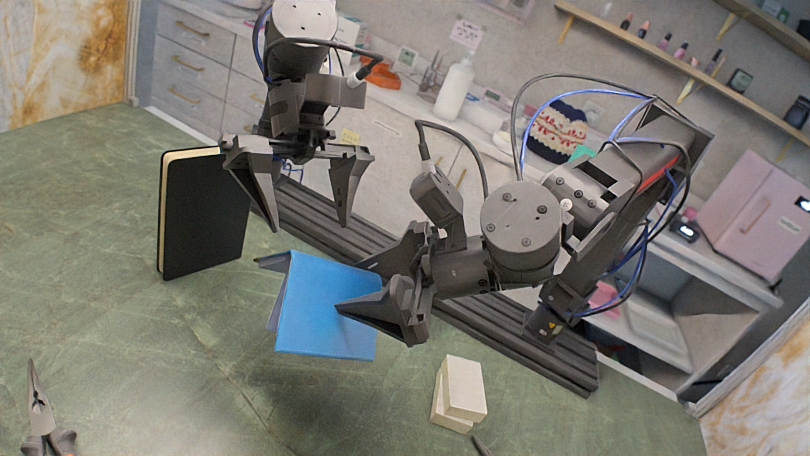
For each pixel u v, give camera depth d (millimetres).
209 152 549
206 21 1375
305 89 378
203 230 608
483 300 801
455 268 376
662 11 1368
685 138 466
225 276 664
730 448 678
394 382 622
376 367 632
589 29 1469
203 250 631
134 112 950
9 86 682
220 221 623
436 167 380
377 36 1710
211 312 599
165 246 570
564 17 1477
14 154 680
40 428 368
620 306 1611
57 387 424
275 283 693
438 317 771
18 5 616
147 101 1991
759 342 1756
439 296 389
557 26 1497
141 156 827
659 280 1780
